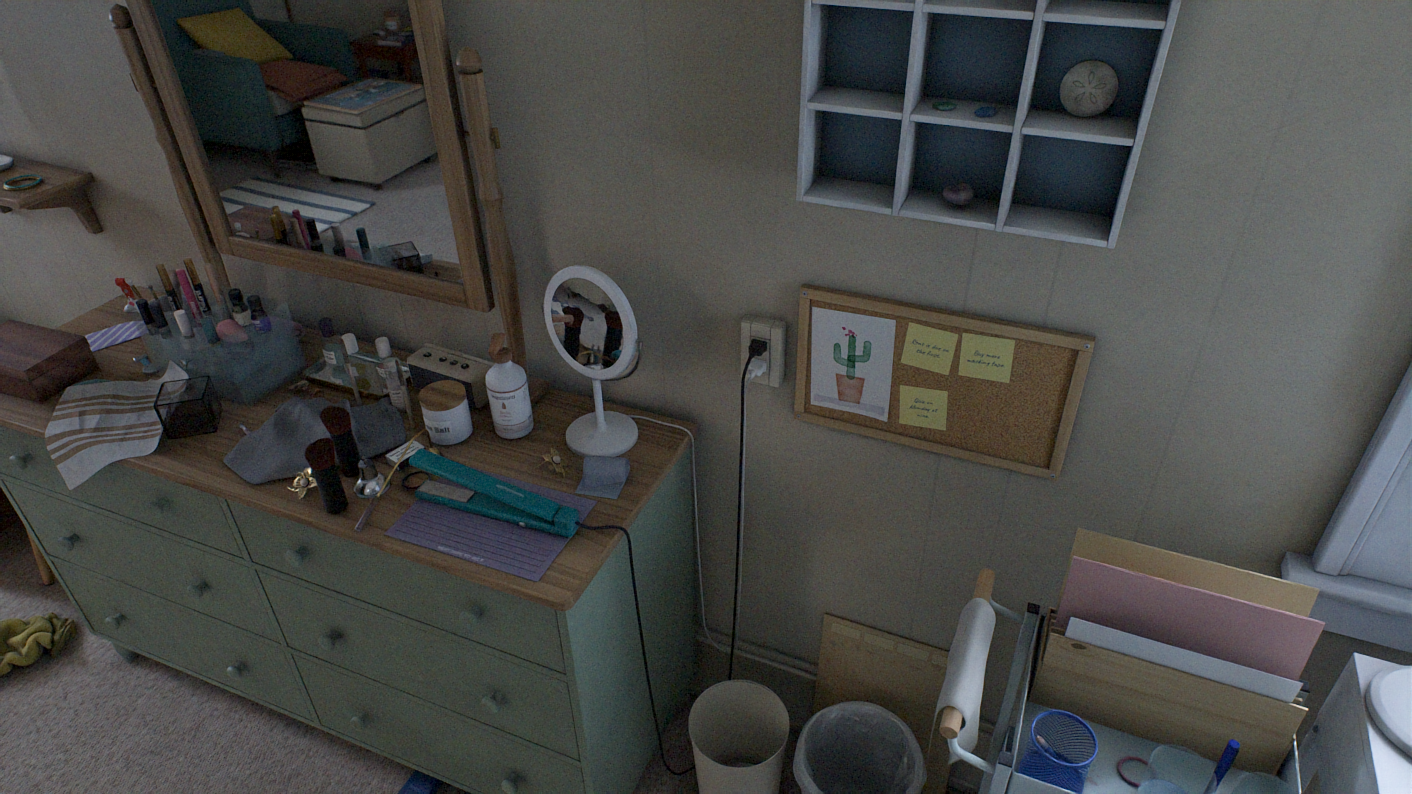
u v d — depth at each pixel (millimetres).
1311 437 1277
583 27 1375
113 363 1881
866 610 1814
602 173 1502
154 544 1819
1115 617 1274
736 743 1998
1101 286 1277
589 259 1611
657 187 1475
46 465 1814
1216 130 1119
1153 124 1142
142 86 1696
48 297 2384
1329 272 1155
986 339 1377
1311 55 1042
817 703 1976
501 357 1573
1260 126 1098
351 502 1525
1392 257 1119
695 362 1642
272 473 1567
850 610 1832
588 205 1549
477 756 1766
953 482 1560
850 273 1421
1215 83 1093
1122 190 1116
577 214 1568
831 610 1855
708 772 1792
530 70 1452
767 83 1309
